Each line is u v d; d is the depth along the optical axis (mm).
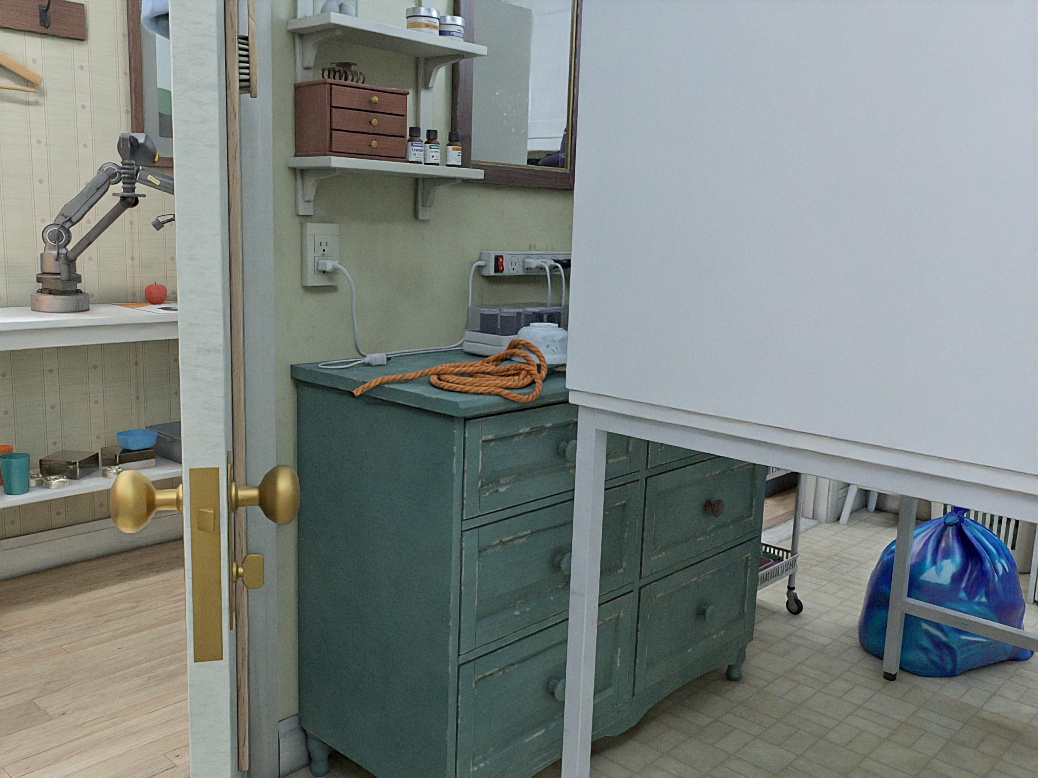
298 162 1663
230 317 1113
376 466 1622
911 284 974
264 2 1604
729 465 2123
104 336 2606
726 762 1985
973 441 950
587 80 1220
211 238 774
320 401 1714
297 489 876
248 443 1711
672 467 1956
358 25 1602
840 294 1025
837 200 1017
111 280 2925
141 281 2995
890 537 3493
